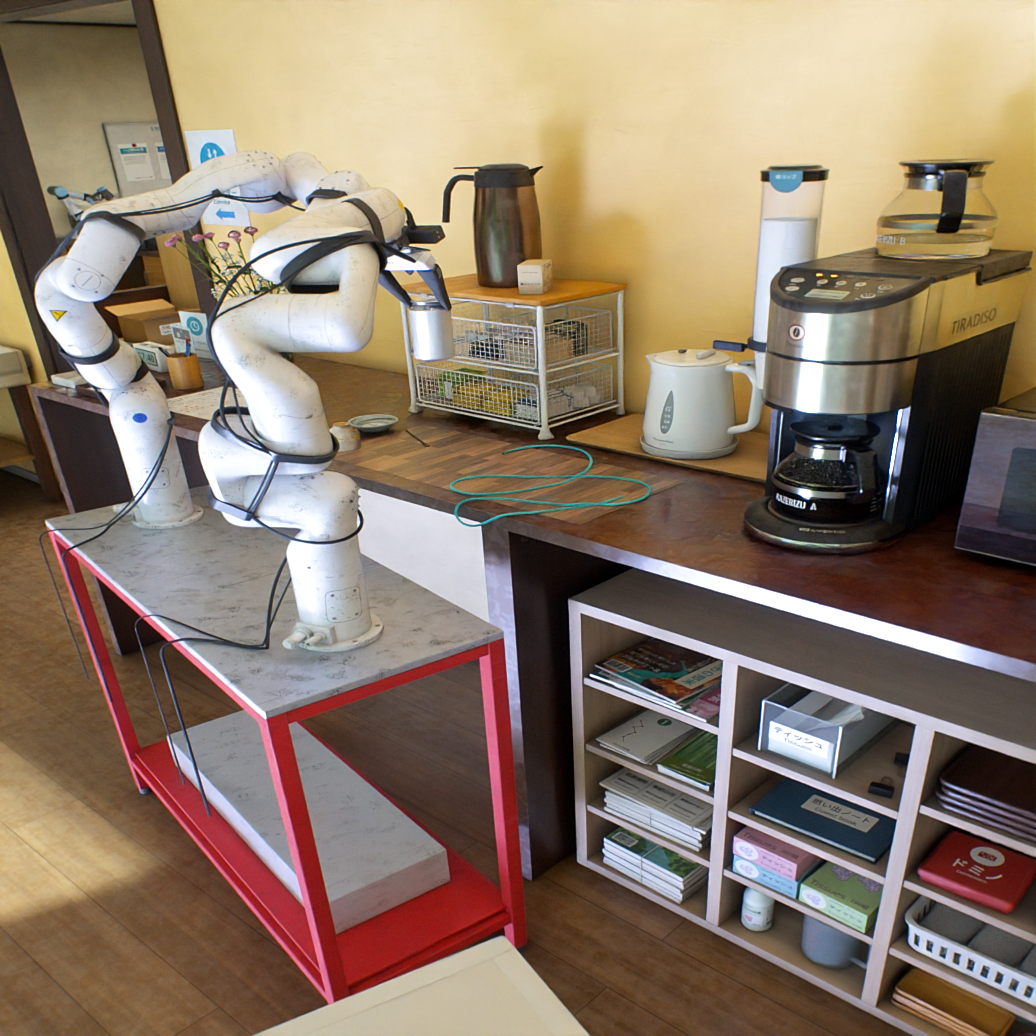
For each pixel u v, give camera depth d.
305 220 1.300
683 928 1.919
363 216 1.374
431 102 2.143
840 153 1.649
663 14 1.736
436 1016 0.961
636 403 2.147
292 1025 0.956
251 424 1.289
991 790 1.426
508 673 1.787
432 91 2.129
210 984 1.829
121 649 2.982
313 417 1.261
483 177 1.906
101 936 1.947
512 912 1.807
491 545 1.660
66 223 7.117
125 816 2.286
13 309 3.892
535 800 1.953
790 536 1.442
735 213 1.813
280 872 1.862
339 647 1.451
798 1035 1.690
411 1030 0.947
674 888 1.936
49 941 1.939
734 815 1.729
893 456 1.410
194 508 1.999
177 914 1.995
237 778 2.050
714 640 1.596
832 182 1.678
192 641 1.497
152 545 1.849
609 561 1.847
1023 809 1.375
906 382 1.326
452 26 2.024
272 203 1.787
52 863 2.146
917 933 1.595
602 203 1.982
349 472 1.839
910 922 1.593
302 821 1.430
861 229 1.682
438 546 2.818
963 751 1.531
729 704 1.616
